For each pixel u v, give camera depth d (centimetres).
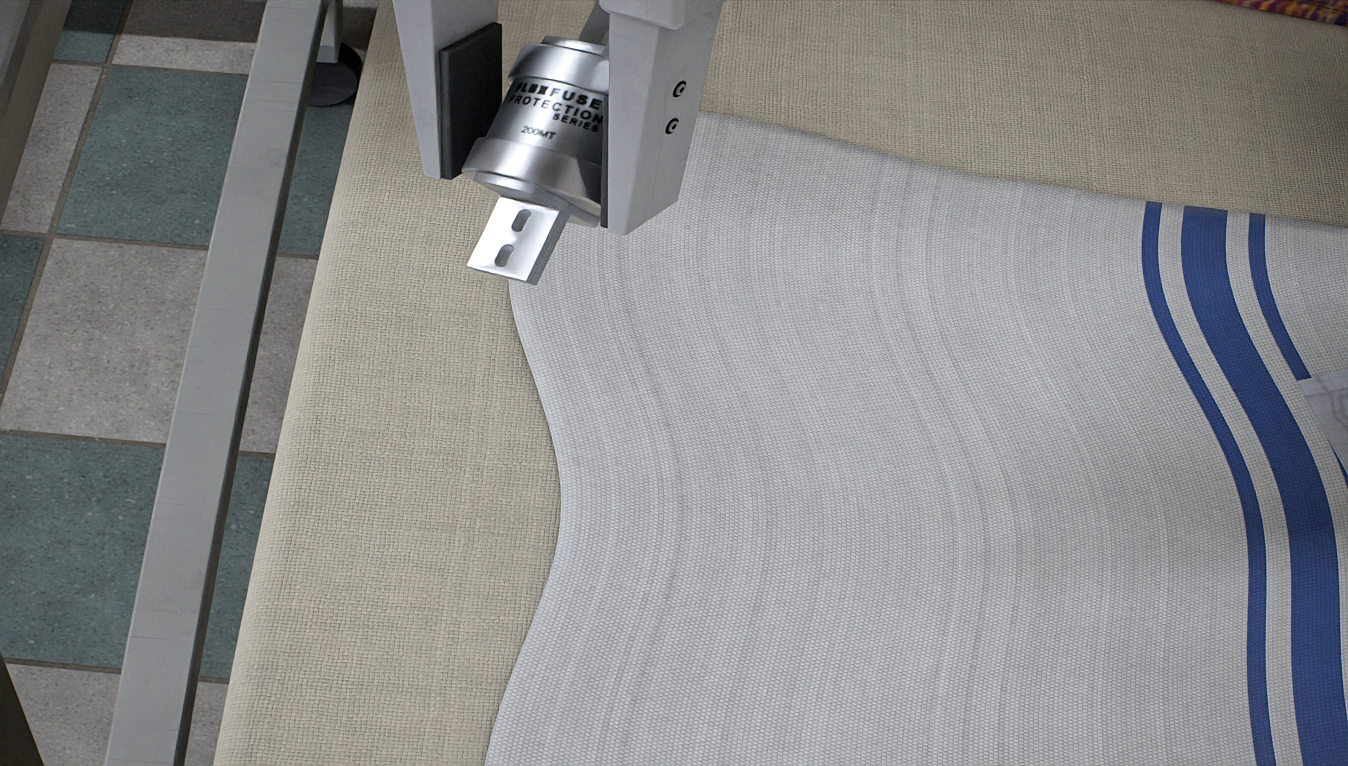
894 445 58.2
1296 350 61.5
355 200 61.6
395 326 59.0
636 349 59.2
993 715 53.6
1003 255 62.4
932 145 64.9
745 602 54.9
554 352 58.7
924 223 62.8
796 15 67.6
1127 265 62.7
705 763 52.1
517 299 59.7
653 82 38.6
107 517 152.5
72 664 145.6
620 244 61.3
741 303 60.5
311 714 52.0
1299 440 59.6
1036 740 53.3
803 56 66.6
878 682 53.9
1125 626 55.5
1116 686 54.5
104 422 157.2
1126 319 61.5
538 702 52.6
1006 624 55.2
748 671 53.8
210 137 174.2
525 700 52.6
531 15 66.5
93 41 179.3
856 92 65.9
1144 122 66.4
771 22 67.3
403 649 53.3
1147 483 58.2
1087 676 54.6
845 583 55.5
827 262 61.7
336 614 53.7
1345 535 57.9
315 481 55.9
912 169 64.0
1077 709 54.0
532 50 41.6
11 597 147.9
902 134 65.0
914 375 59.6
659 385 58.6
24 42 64.2
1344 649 55.7
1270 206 64.8
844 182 63.5
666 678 53.4
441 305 59.6
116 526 152.2
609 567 55.0
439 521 55.6
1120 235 63.3
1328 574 57.0
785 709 53.2
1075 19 68.8
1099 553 56.8
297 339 163.3
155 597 126.3
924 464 57.9
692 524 56.1
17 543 150.5
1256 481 58.6
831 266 61.6
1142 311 61.8
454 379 58.2
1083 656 54.9
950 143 65.0
